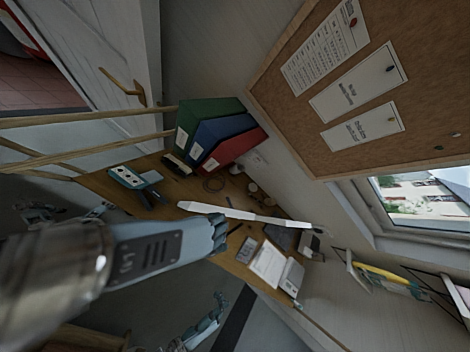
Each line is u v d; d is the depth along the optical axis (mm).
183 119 316
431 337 622
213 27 317
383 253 680
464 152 251
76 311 50
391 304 770
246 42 306
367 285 818
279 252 742
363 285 780
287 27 244
